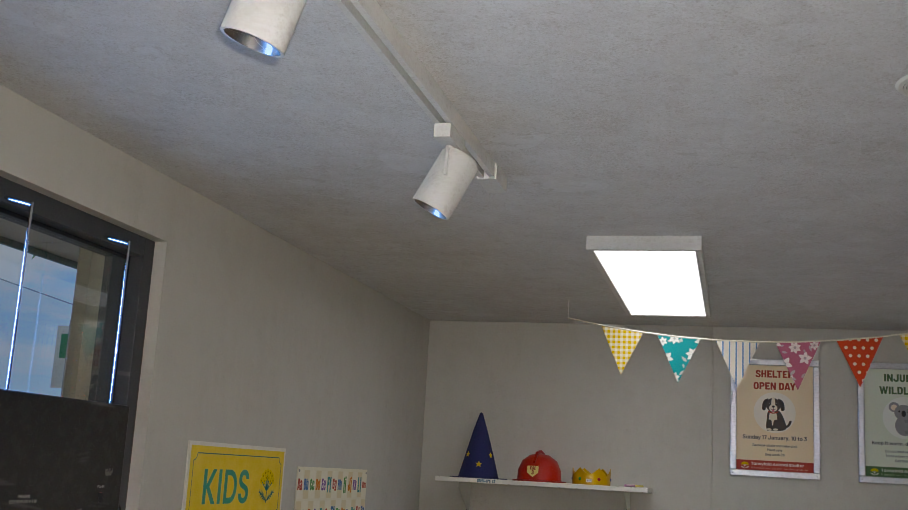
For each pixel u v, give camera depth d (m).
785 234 2.791
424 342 4.688
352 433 3.810
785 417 4.330
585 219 2.752
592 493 4.456
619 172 2.315
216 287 2.803
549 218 2.763
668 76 1.754
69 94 2.011
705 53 1.652
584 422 4.521
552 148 2.173
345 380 3.738
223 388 2.846
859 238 2.790
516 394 4.613
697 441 4.397
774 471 4.293
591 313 4.307
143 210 2.456
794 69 1.696
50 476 2.060
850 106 1.844
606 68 1.734
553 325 4.633
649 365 4.503
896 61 1.643
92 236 2.316
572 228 2.859
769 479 4.302
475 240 3.074
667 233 2.855
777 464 4.302
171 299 2.580
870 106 1.839
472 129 2.081
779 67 1.691
